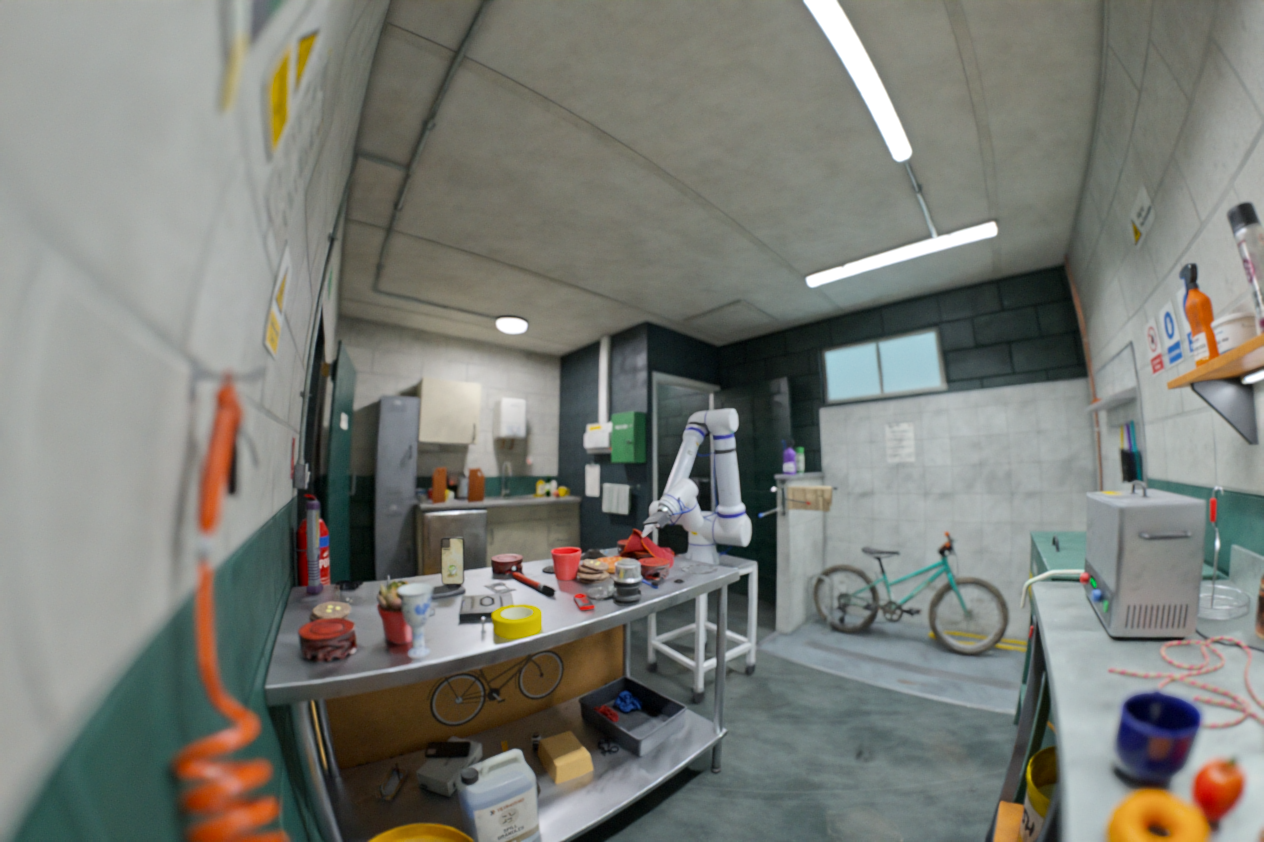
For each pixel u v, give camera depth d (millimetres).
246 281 381
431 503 2984
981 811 773
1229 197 281
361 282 2352
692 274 2468
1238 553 344
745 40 902
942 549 1967
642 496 3187
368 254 2016
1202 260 448
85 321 99
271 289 524
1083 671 370
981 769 961
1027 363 1997
